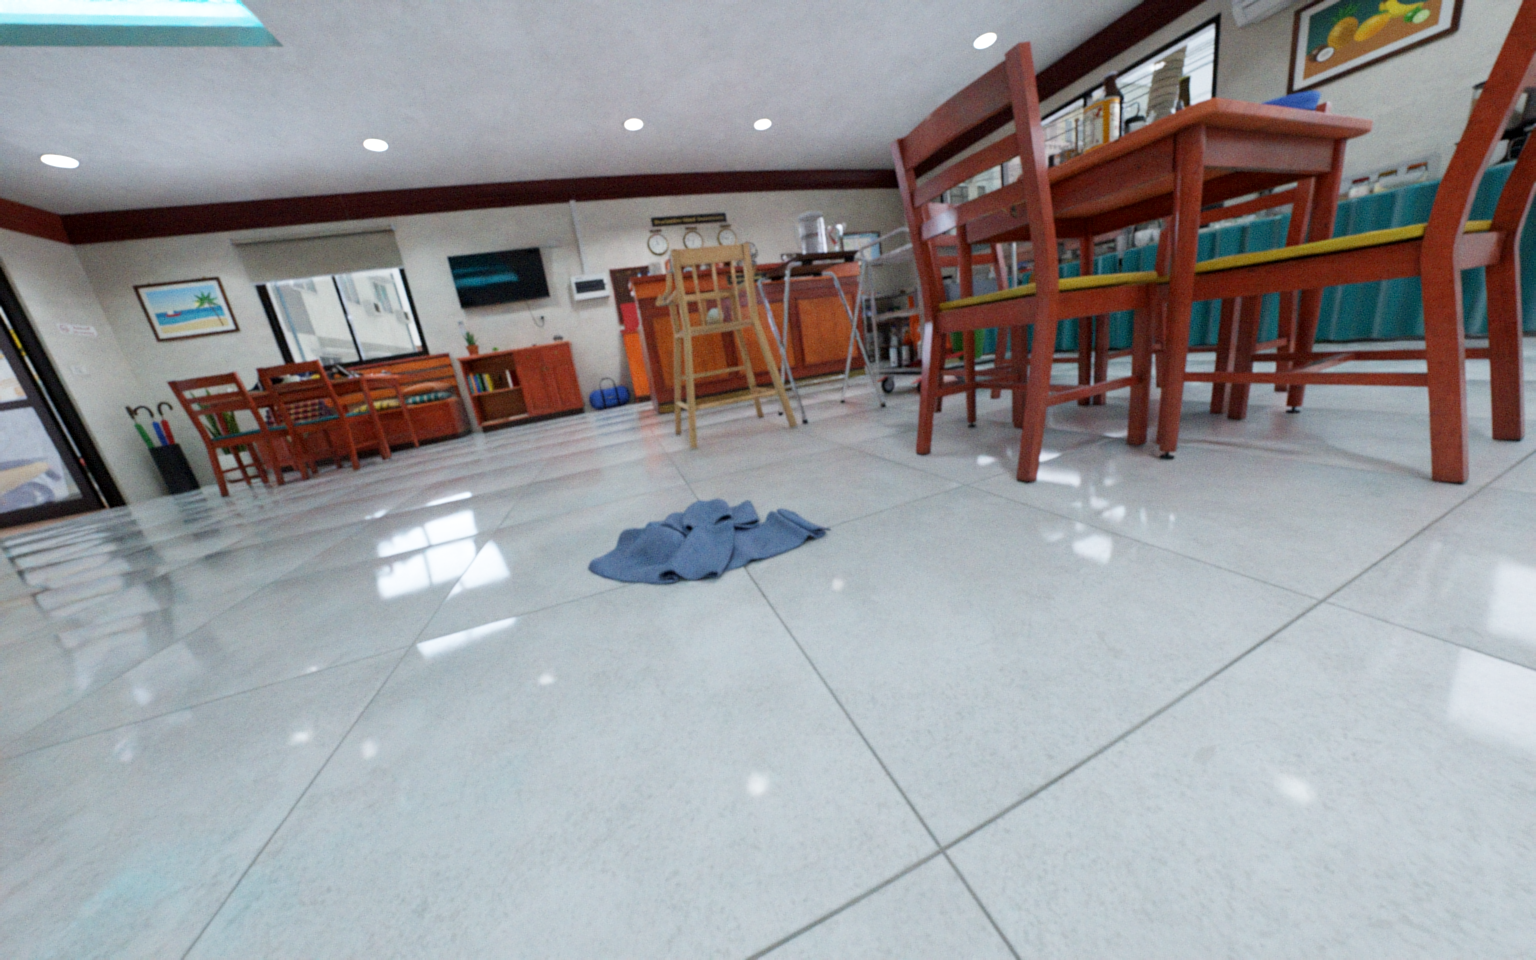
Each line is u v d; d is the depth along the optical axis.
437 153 3.673
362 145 3.342
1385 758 0.312
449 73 2.768
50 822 0.435
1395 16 2.099
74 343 3.377
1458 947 0.216
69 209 3.334
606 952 0.281
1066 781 0.345
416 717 0.532
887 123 4.498
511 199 4.550
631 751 0.444
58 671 0.772
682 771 0.413
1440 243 0.632
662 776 0.410
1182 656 0.443
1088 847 0.297
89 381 3.434
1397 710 0.345
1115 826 0.306
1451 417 0.658
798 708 0.470
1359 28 2.214
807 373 3.882
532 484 1.770
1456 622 0.416
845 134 4.632
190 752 0.516
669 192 5.059
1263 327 2.426
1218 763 0.334
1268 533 0.630
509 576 0.919
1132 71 3.277
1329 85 2.368
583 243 4.854
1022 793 0.342
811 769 0.396
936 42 3.245
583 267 4.940
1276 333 2.365
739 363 3.657
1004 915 0.269
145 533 2.074
